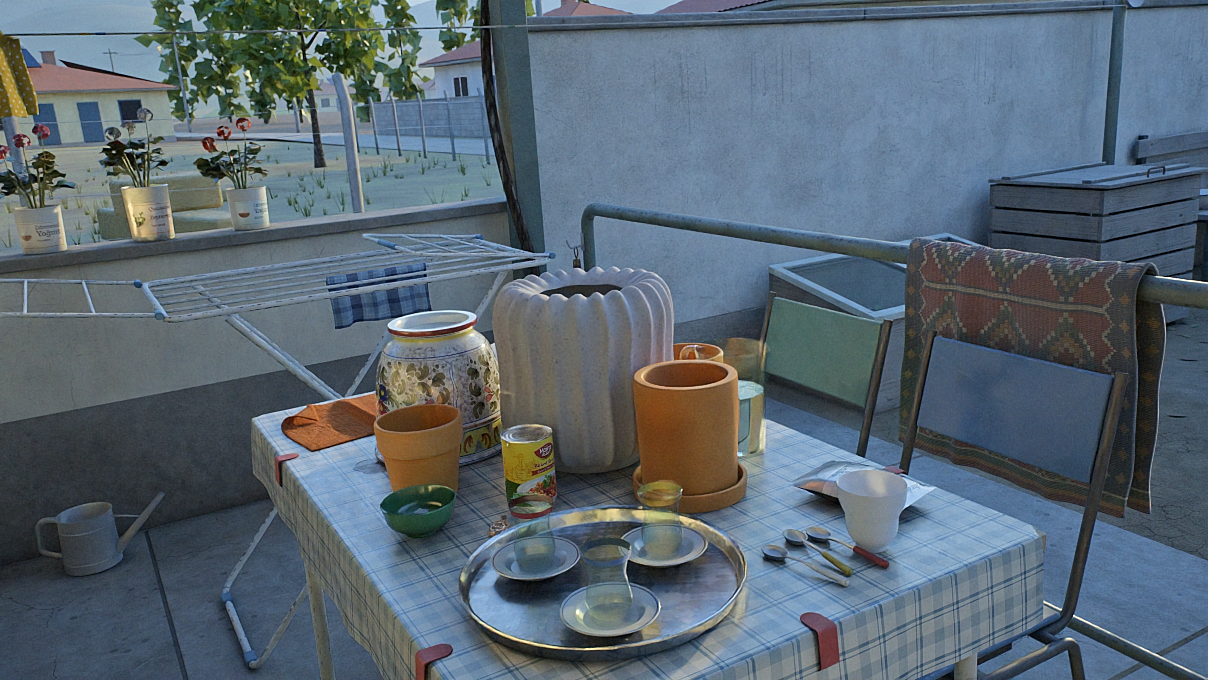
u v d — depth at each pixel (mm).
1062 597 2439
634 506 1304
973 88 4793
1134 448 1609
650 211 2799
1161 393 3851
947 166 4802
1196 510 2860
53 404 2995
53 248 2936
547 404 1423
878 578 1124
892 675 1089
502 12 3336
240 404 3275
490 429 1579
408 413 1475
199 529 3171
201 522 3224
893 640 1085
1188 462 3194
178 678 2344
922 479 3180
